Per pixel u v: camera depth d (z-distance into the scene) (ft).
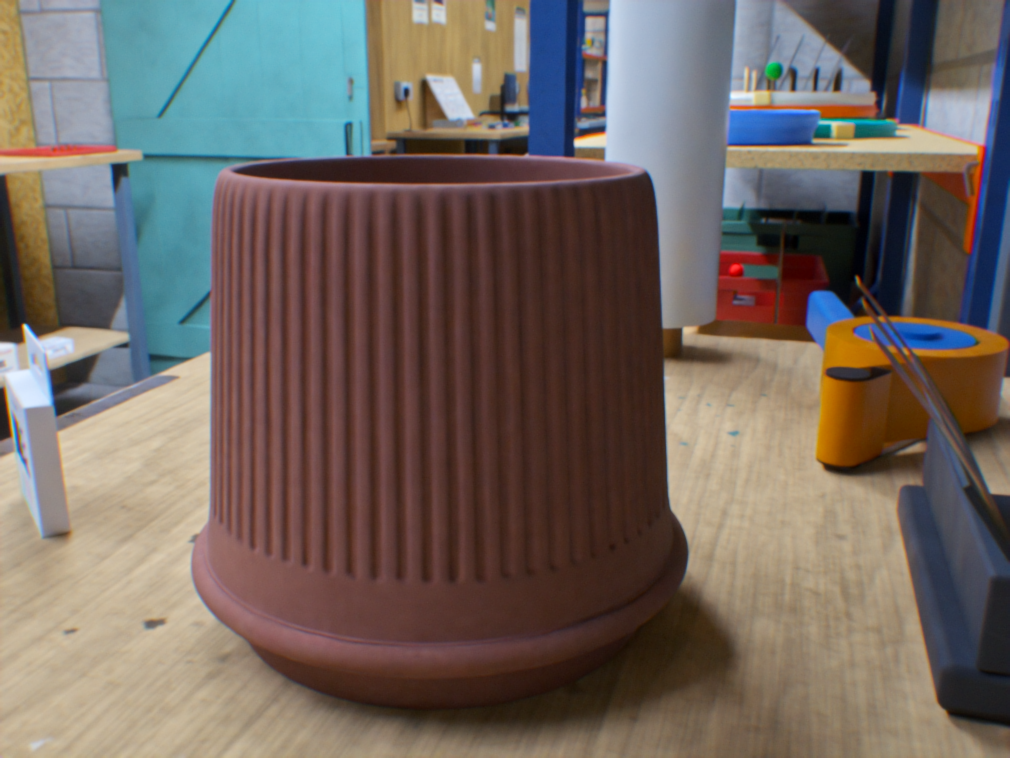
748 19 9.087
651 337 1.130
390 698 1.089
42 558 1.445
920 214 5.488
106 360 12.276
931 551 1.328
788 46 9.051
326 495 1.021
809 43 8.994
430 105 17.579
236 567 1.116
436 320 0.961
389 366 0.972
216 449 1.155
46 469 1.487
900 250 5.878
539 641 1.039
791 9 8.959
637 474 1.123
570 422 1.032
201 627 1.260
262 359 1.029
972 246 2.979
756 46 9.131
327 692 1.116
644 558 1.144
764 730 1.058
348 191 0.953
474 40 19.976
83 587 1.361
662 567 1.192
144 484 1.720
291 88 10.422
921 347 1.951
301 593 1.052
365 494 1.004
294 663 1.128
